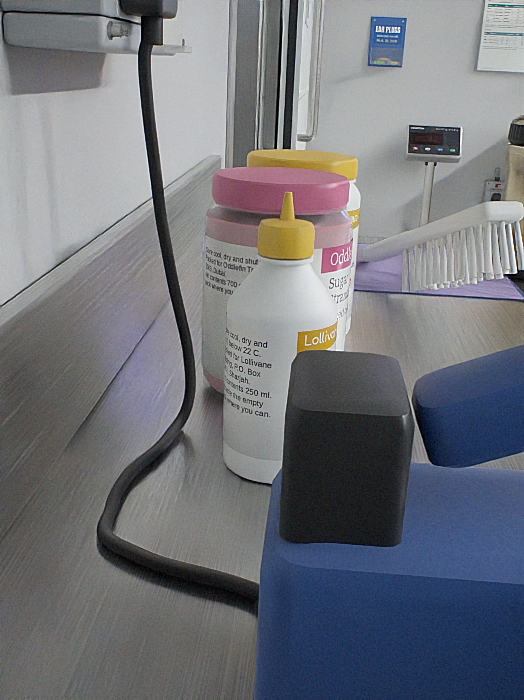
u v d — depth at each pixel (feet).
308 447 0.816
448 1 11.304
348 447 0.813
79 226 1.762
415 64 11.600
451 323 2.469
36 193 1.481
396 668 0.845
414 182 12.133
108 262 1.782
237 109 8.147
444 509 0.925
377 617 0.826
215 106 3.806
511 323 2.497
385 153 12.029
